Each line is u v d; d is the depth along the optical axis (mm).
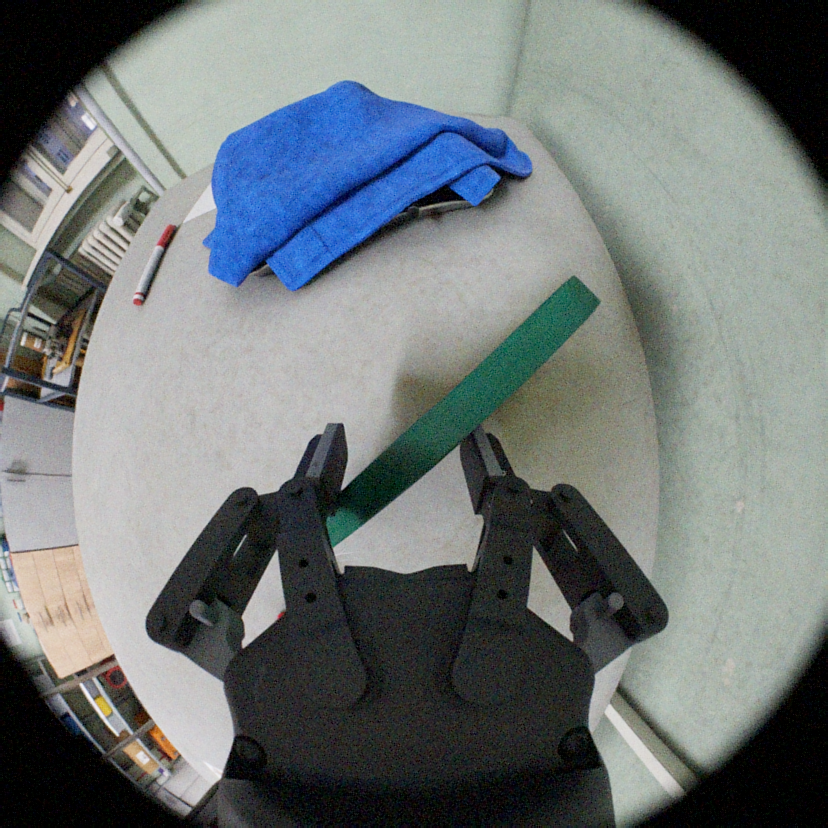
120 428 171
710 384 111
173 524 154
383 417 164
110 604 130
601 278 179
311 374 171
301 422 165
